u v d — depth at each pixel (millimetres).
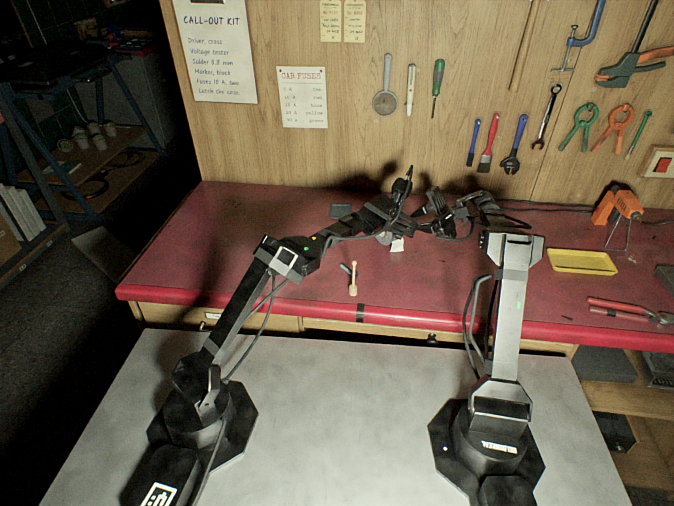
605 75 1166
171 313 1194
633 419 1651
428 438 843
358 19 1174
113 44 3159
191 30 1246
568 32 1133
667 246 1250
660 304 1066
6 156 2622
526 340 1083
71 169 2848
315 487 772
